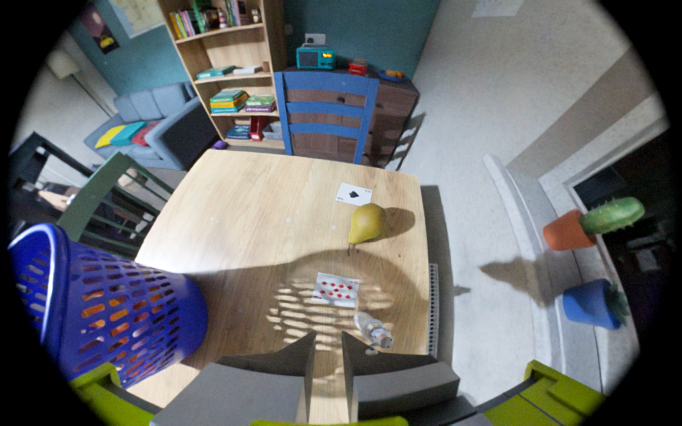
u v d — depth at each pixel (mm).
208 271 282
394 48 831
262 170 443
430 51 689
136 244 440
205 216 348
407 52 839
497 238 295
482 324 256
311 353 61
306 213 384
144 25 487
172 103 1000
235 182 412
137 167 383
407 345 245
